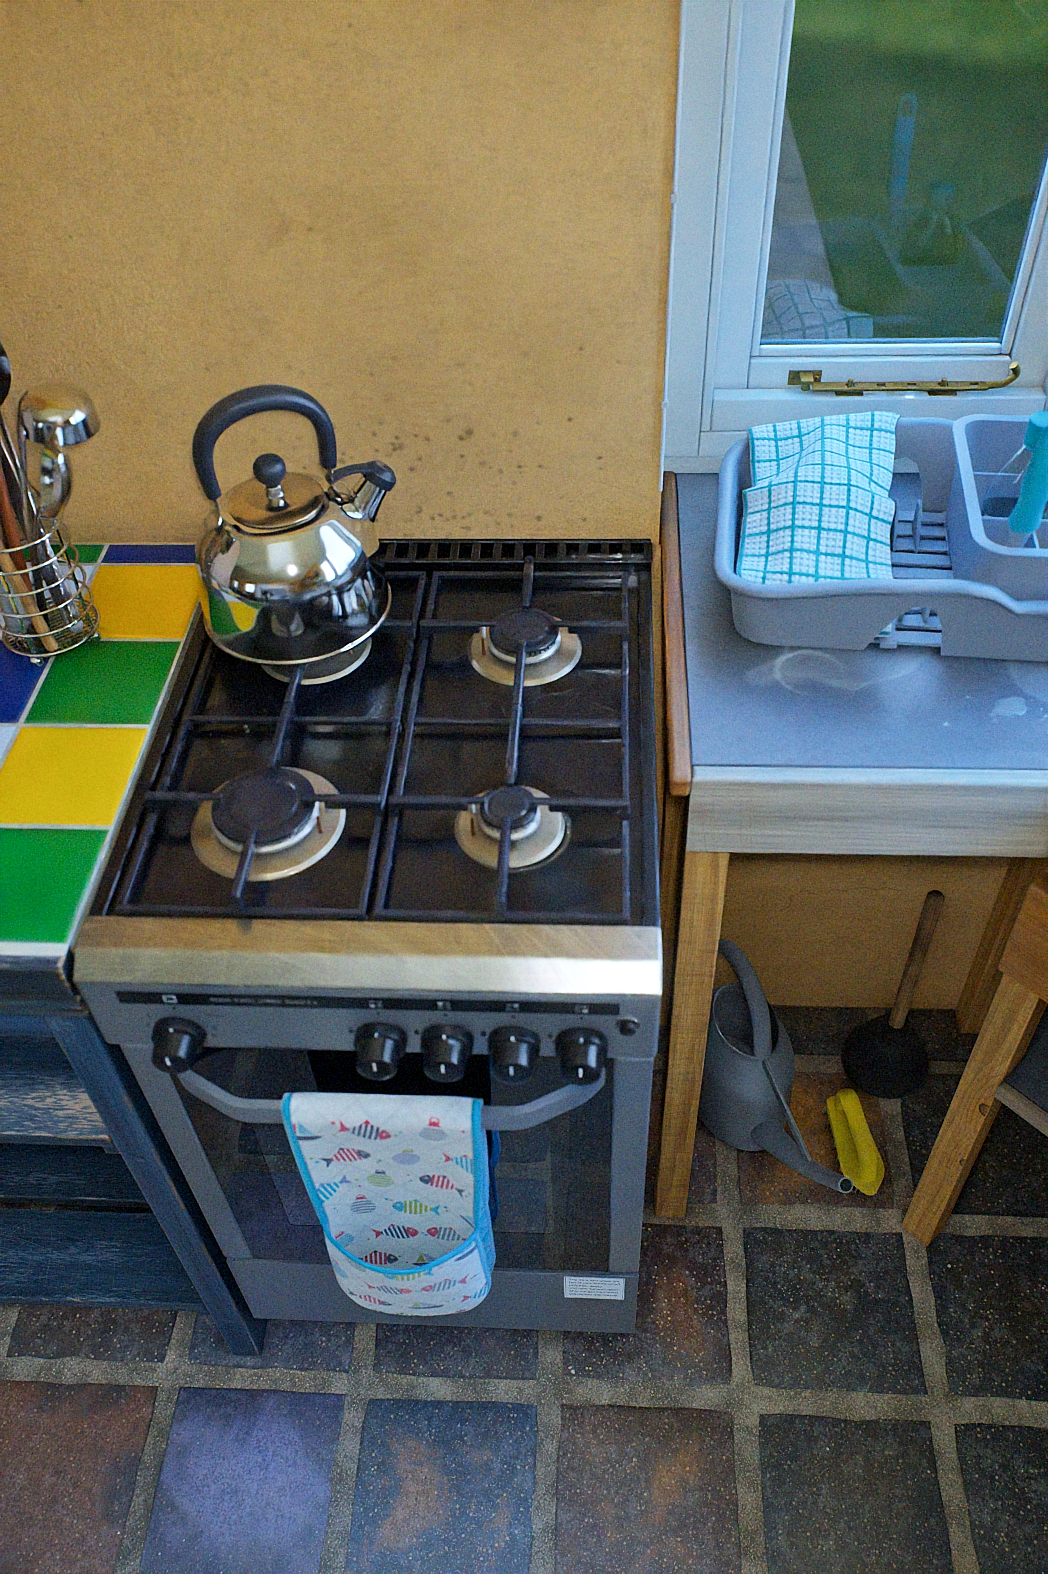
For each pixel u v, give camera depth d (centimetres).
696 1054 152.4
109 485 142.5
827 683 123.6
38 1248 167.2
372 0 106.1
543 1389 168.8
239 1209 139.7
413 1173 120.3
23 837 115.6
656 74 109.1
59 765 122.1
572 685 128.5
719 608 132.4
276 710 127.5
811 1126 194.0
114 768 121.5
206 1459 164.1
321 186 117.5
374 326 127.1
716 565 124.8
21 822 117.0
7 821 117.2
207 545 123.2
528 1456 162.9
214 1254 151.3
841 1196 186.0
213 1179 134.5
